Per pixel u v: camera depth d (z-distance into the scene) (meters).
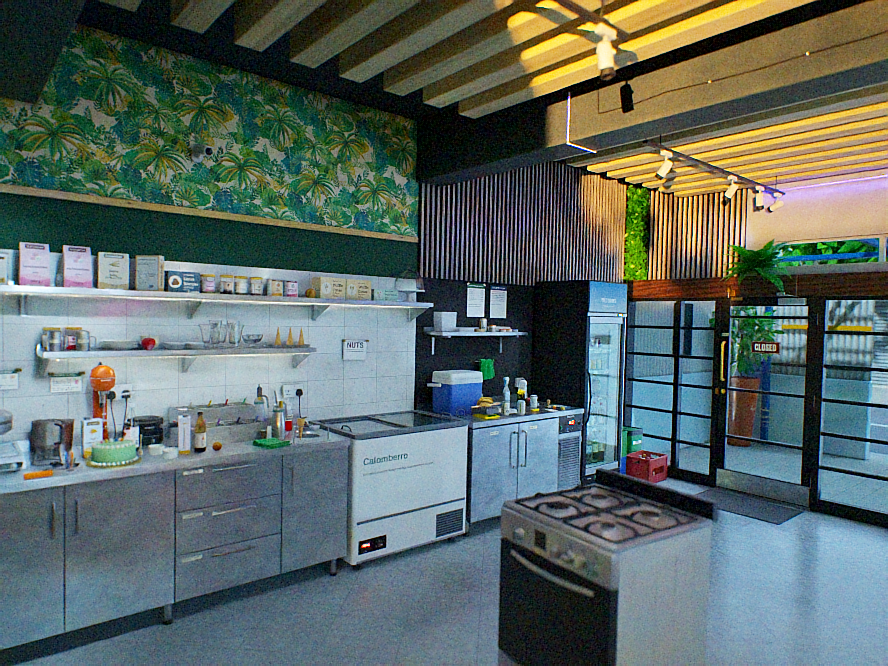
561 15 2.528
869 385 7.555
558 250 6.151
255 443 3.555
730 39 2.976
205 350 3.633
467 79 3.287
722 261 6.088
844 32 2.600
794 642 3.185
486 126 4.308
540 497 2.611
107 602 2.973
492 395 5.625
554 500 2.634
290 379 4.301
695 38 2.701
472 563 4.125
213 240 3.912
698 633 2.337
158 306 3.712
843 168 4.905
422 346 5.064
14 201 3.224
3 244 3.200
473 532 4.723
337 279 4.257
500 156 4.202
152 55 3.633
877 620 3.442
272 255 4.177
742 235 5.917
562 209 6.139
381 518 4.000
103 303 3.517
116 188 3.537
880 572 4.119
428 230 5.029
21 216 3.246
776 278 5.563
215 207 3.912
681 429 8.041
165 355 3.497
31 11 2.241
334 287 4.242
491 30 2.738
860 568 4.180
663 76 3.253
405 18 2.764
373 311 4.734
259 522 3.469
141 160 3.618
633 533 2.159
